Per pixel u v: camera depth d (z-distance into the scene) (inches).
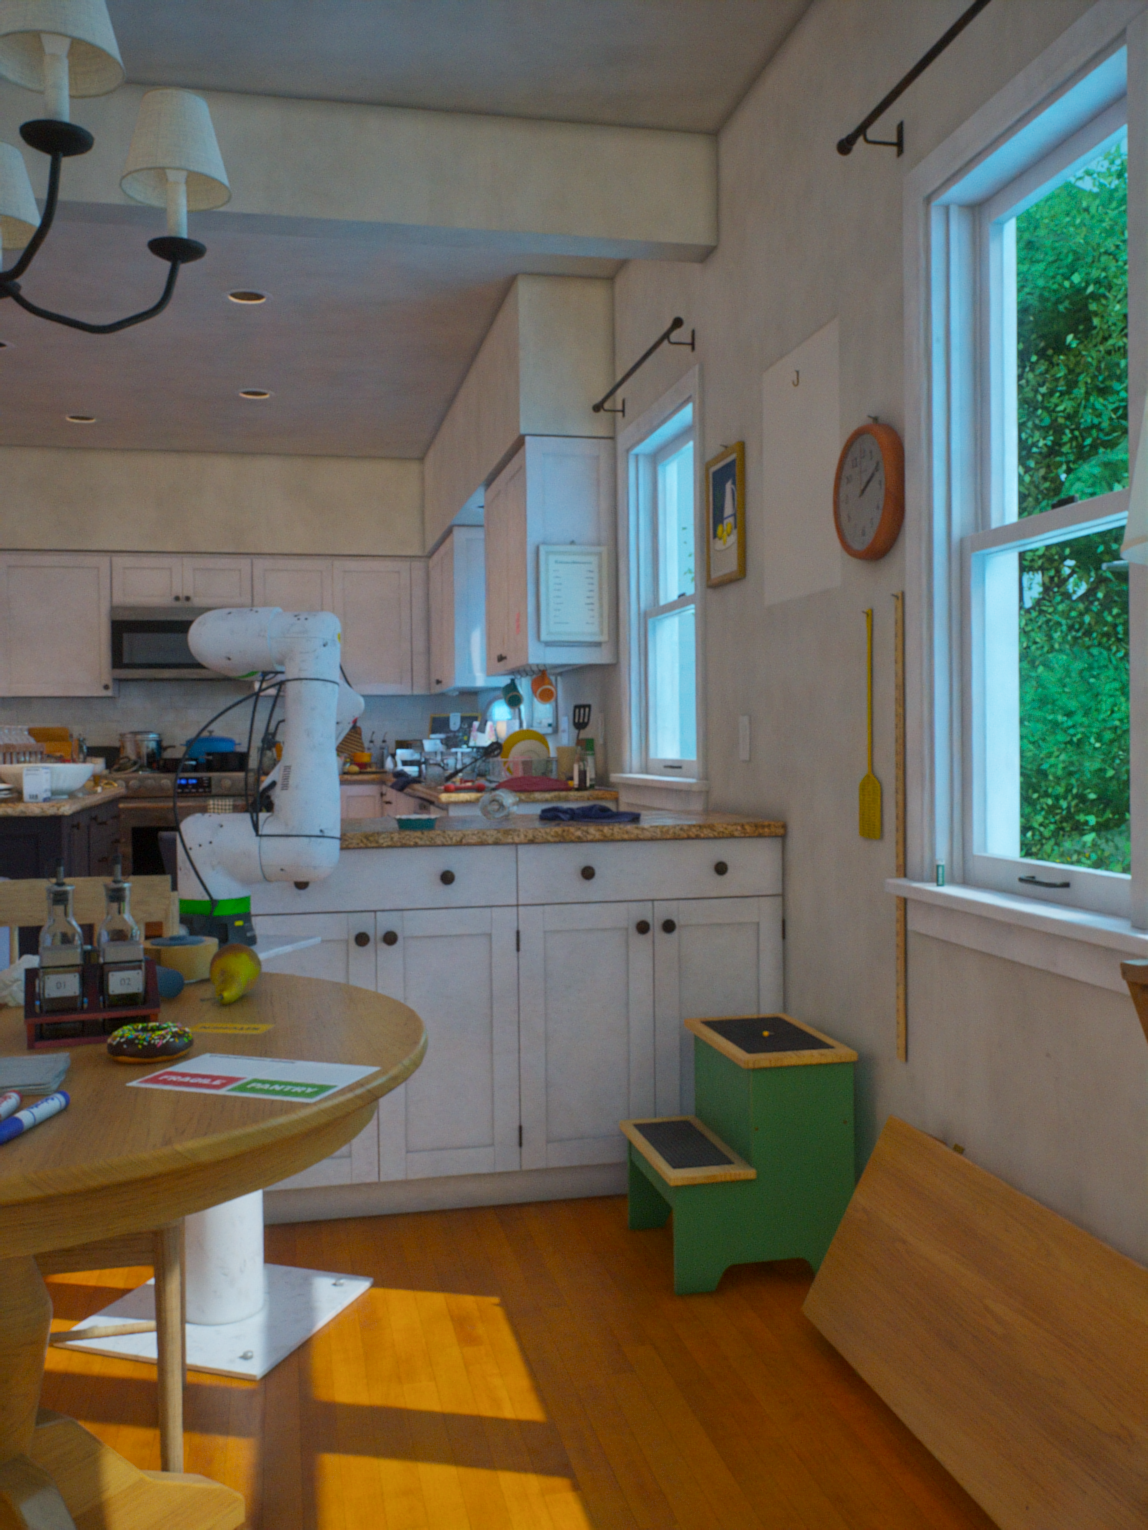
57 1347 96.29
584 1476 78.66
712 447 145.97
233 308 198.14
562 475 186.58
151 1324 81.27
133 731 297.95
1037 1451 70.51
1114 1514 64.25
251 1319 99.45
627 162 140.81
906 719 101.73
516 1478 78.53
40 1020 59.28
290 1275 107.56
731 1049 107.85
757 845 126.33
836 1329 92.21
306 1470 79.66
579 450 186.79
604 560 186.98
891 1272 89.49
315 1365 93.05
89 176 129.52
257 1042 60.33
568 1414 85.89
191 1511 70.23
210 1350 94.46
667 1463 79.96
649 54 125.86
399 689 306.37
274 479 299.06
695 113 137.88
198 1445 82.64
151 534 293.65
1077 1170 80.61
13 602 288.84
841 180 111.87
